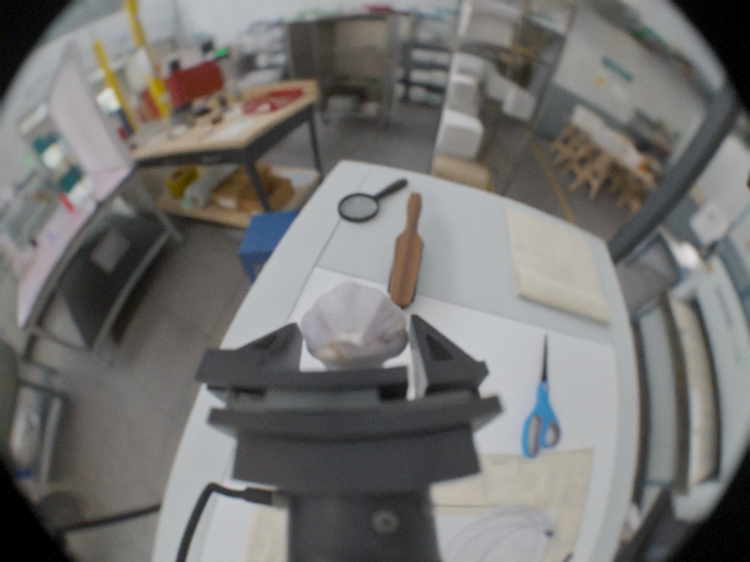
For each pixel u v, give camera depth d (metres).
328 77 2.349
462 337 0.310
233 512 0.166
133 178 0.933
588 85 2.009
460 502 0.187
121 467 0.595
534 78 2.946
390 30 1.490
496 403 0.061
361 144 2.394
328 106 2.586
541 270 0.366
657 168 1.923
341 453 0.056
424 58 2.620
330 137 2.516
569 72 2.033
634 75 1.238
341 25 1.817
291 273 0.362
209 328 1.203
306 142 2.455
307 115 1.215
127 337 1.098
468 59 1.214
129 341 1.085
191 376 1.033
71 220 0.690
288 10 2.350
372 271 0.367
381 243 0.398
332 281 0.356
